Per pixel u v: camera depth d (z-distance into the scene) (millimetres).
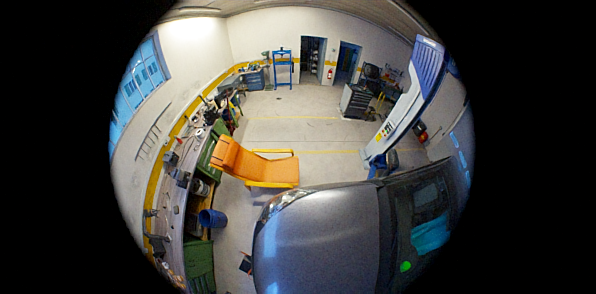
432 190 620
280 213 816
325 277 389
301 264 496
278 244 633
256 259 588
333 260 474
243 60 3265
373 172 1732
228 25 1887
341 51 4911
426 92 564
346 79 5036
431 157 1936
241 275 877
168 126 1181
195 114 1905
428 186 713
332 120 2931
